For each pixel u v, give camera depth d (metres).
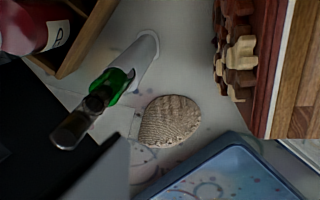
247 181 0.355
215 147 0.308
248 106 0.157
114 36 0.267
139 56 0.168
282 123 0.145
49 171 0.248
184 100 0.290
